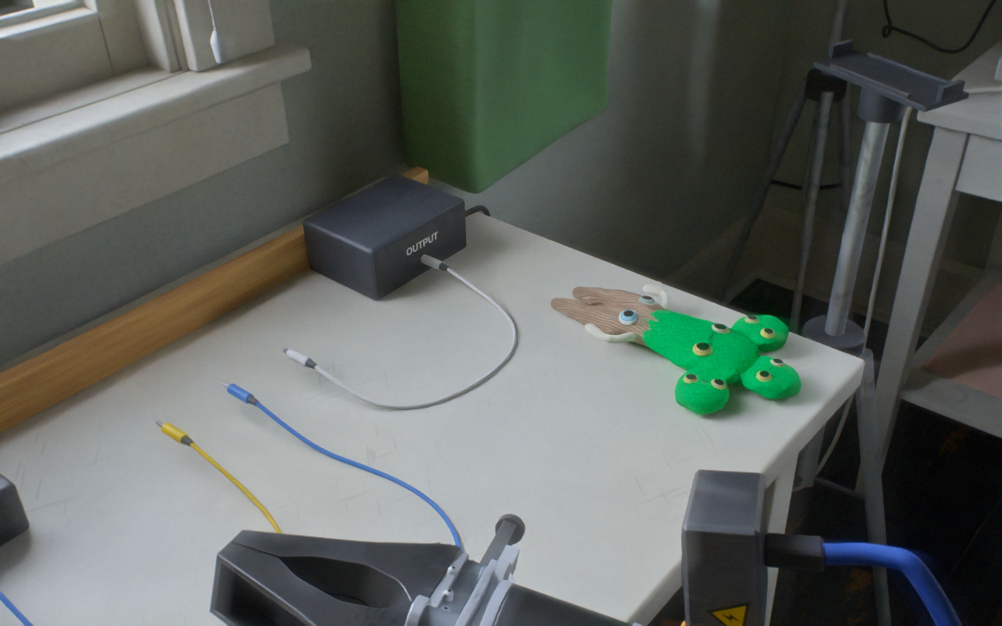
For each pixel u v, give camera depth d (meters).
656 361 1.036
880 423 1.819
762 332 1.029
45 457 0.940
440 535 0.850
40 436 0.963
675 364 1.014
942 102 1.016
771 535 0.348
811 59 2.231
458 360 1.044
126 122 1.031
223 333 1.090
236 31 1.130
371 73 1.329
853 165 2.279
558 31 1.463
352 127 1.336
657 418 0.965
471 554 0.833
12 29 1.030
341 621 0.368
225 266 1.112
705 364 0.991
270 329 1.094
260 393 1.007
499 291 1.146
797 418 0.962
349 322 1.102
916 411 2.119
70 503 0.892
